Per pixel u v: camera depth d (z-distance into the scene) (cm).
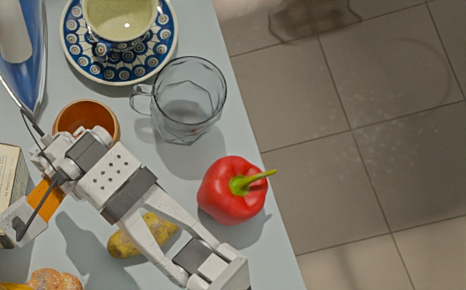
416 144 162.0
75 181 50.4
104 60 74.0
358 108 164.4
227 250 48.4
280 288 72.8
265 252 73.8
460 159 161.0
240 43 169.0
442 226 157.0
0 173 66.8
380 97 165.1
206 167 76.4
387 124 163.3
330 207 158.1
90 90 78.8
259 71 167.0
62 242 74.1
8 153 67.3
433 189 159.2
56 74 79.3
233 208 68.0
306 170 160.5
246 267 49.6
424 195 158.8
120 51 76.3
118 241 71.0
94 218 74.8
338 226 157.0
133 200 49.1
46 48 79.4
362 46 168.5
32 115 77.2
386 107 164.4
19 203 53.1
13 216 53.4
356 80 166.2
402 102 164.7
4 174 66.8
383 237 156.3
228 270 47.8
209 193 68.7
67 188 52.2
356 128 163.1
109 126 76.0
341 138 162.5
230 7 171.5
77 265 73.4
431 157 161.2
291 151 161.7
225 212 68.6
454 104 164.4
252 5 171.5
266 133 162.9
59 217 74.8
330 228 156.9
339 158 161.2
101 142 50.2
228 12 171.1
